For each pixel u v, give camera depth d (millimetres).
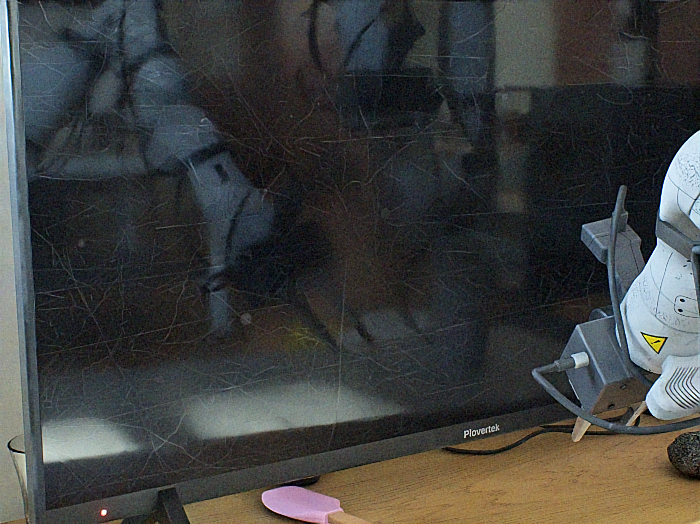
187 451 1113
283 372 1158
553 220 1319
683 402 903
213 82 1084
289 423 1169
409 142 1205
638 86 1363
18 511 1331
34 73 997
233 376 1130
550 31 1286
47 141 1010
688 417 1569
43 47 999
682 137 1410
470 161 1249
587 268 1354
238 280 1121
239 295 1123
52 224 1020
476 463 1400
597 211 1352
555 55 1293
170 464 1106
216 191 1098
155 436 1094
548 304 1329
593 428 1528
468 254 1262
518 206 1290
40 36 996
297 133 1136
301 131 1138
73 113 1019
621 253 995
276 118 1122
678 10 1383
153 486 1099
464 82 1233
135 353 1074
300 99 1134
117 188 1047
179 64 1065
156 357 1086
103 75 1029
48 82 1004
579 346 974
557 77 1298
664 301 887
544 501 1275
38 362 1028
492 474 1362
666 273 873
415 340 1238
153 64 1052
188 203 1085
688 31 1395
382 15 1171
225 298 1116
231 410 1133
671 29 1380
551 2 1282
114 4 1027
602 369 951
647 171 1387
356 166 1175
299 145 1139
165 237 1077
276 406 1159
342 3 1146
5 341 1301
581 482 1331
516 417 1325
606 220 1021
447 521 1223
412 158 1210
